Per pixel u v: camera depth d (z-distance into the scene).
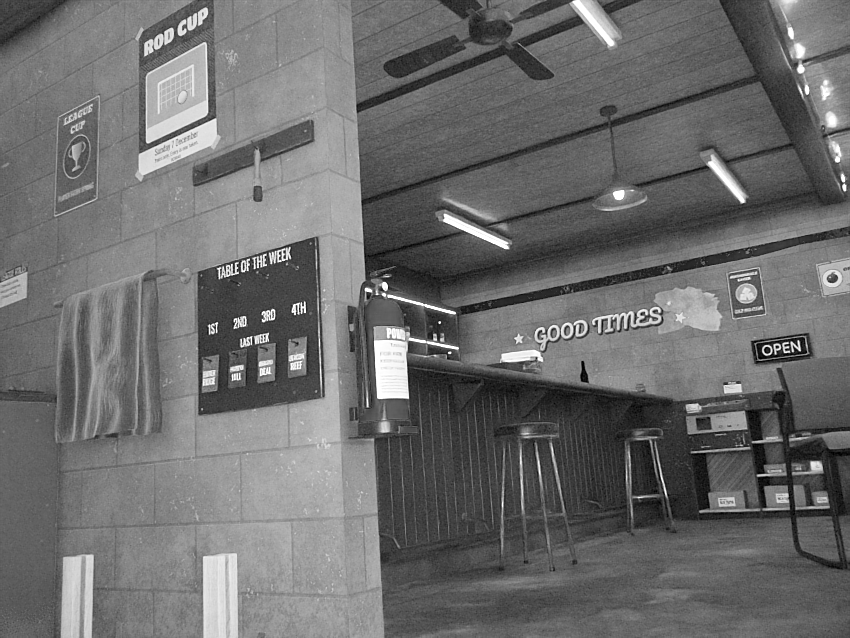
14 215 3.298
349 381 2.216
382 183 5.969
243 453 2.340
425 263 8.270
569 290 8.009
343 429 2.157
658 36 4.176
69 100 3.181
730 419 6.484
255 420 2.332
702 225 7.341
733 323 7.059
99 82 3.074
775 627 2.269
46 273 3.094
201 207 2.614
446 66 4.333
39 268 3.128
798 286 6.798
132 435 2.648
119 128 2.951
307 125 2.358
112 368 2.564
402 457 3.934
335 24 2.470
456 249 7.838
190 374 2.525
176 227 2.673
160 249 2.706
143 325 2.593
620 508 5.835
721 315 7.128
